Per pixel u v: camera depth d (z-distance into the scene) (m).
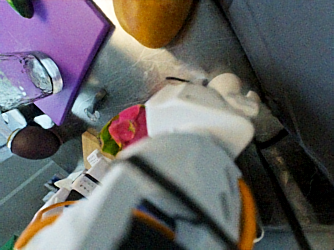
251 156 0.198
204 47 0.136
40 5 0.146
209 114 0.063
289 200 0.133
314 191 0.124
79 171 0.462
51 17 0.152
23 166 0.926
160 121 0.082
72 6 0.137
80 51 0.169
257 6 0.053
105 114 0.244
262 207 0.146
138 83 0.186
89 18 0.140
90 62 0.185
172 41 0.142
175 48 0.145
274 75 0.079
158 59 0.158
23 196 0.859
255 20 0.064
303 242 0.063
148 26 0.091
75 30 0.153
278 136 0.166
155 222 0.063
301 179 0.140
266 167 0.111
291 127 0.098
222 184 0.055
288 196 0.136
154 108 0.077
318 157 0.072
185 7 0.092
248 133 0.060
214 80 0.129
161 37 0.101
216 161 0.058
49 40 0.173
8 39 0.195
